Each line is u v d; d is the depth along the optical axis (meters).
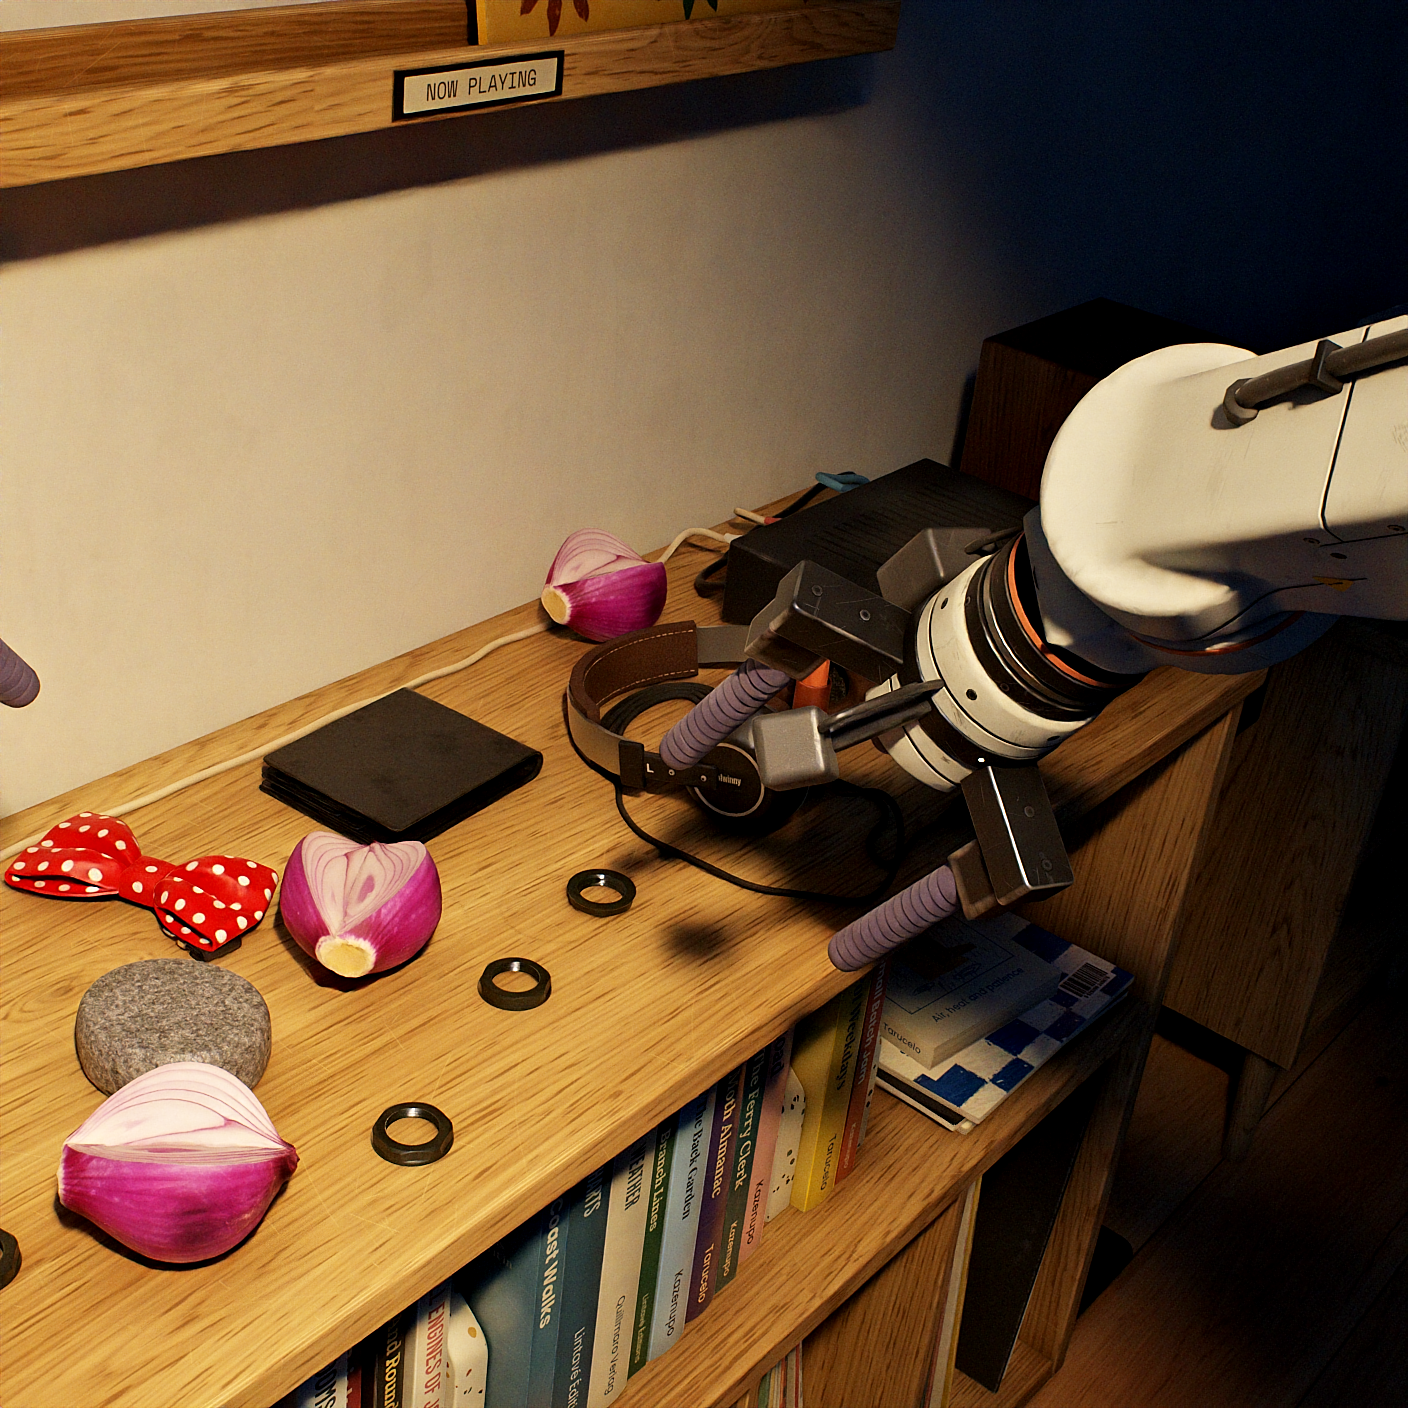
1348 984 2.046
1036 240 1.574
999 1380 1.532
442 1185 0.784
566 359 1.178
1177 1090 2.137
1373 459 0.499
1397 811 1.913
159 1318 0.711
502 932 0.932
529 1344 0.940
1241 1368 1.803
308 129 0.865
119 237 0.899
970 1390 1.538
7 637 0.937
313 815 0.996
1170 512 0.570
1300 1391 1.787
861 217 1.366
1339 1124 2.118
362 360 1.048
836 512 1.249
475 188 1.064
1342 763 1.795
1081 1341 1.809
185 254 0.931
